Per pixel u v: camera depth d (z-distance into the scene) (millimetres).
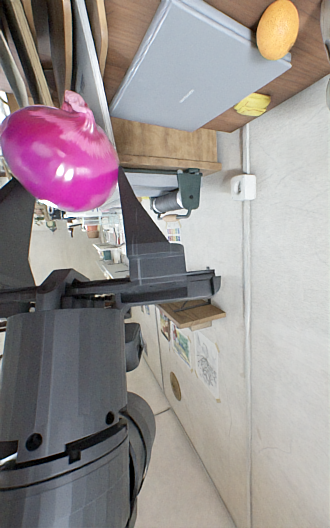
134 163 683
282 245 642
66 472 93
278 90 507
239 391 942
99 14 213
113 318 125
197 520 1182
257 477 915
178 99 482
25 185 133
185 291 144
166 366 1843
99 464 100
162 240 120
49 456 96
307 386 632
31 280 160
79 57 267
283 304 669
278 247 656
